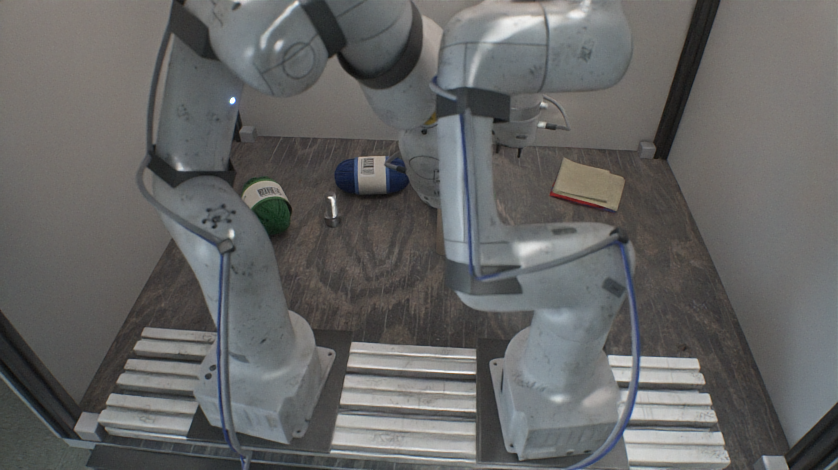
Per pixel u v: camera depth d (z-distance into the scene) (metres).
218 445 0.669
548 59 0.454
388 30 0.466
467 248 0.464
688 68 1.004
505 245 0.470
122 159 0.798
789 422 0.670
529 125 0.762
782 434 0.678
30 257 0.617
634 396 0.465
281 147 1.173
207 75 0.514
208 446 0.674
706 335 0.800
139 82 0.830
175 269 0.904
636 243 0.949
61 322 0.676
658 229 0.976
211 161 0.565
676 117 1.069
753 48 0.800
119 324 0.808
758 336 0.759
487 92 0.453
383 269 0.904
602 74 0.467
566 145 1.168
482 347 0.733
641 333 0.804
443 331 0.810
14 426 1.634
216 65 0.505
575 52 0.452
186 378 0.710
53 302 0.660
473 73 0.447
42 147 0.628
